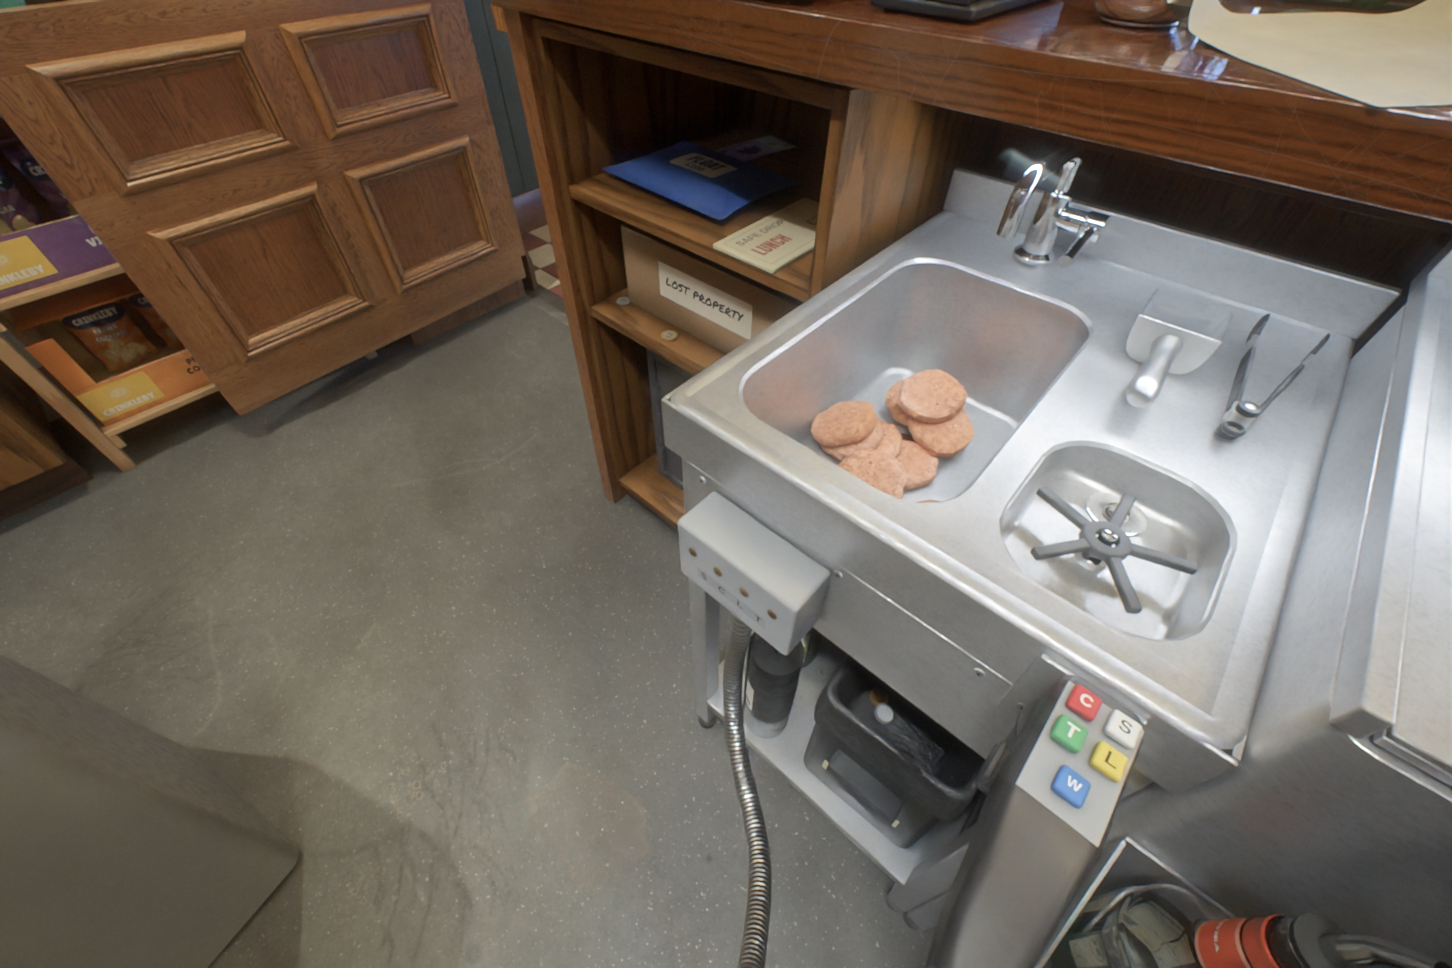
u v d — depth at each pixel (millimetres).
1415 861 267
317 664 1177
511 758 1055
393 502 1467
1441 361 436
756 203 850
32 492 1445
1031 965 236
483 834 974
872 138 590
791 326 580
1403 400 391
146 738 914
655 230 813
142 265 1267
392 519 1430
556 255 1001
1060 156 539
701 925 892
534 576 1318
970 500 426
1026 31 440
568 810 998
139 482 1514
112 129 1150
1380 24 438
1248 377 524
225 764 1049
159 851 717
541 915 900
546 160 873
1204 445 465
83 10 1049
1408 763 251
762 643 800
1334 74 351
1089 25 454
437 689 1142
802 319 589
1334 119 325
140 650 1198
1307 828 296
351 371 1833
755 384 548
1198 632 355
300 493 1488
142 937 738
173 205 1261
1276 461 453
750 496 492
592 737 1080
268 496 1481
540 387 1778
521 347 1920
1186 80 357
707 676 914
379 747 1068
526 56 777
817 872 938
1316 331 574
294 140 1357
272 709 1116
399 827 981
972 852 268
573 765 1046
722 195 816
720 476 508
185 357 1529
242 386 1526
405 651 1196
